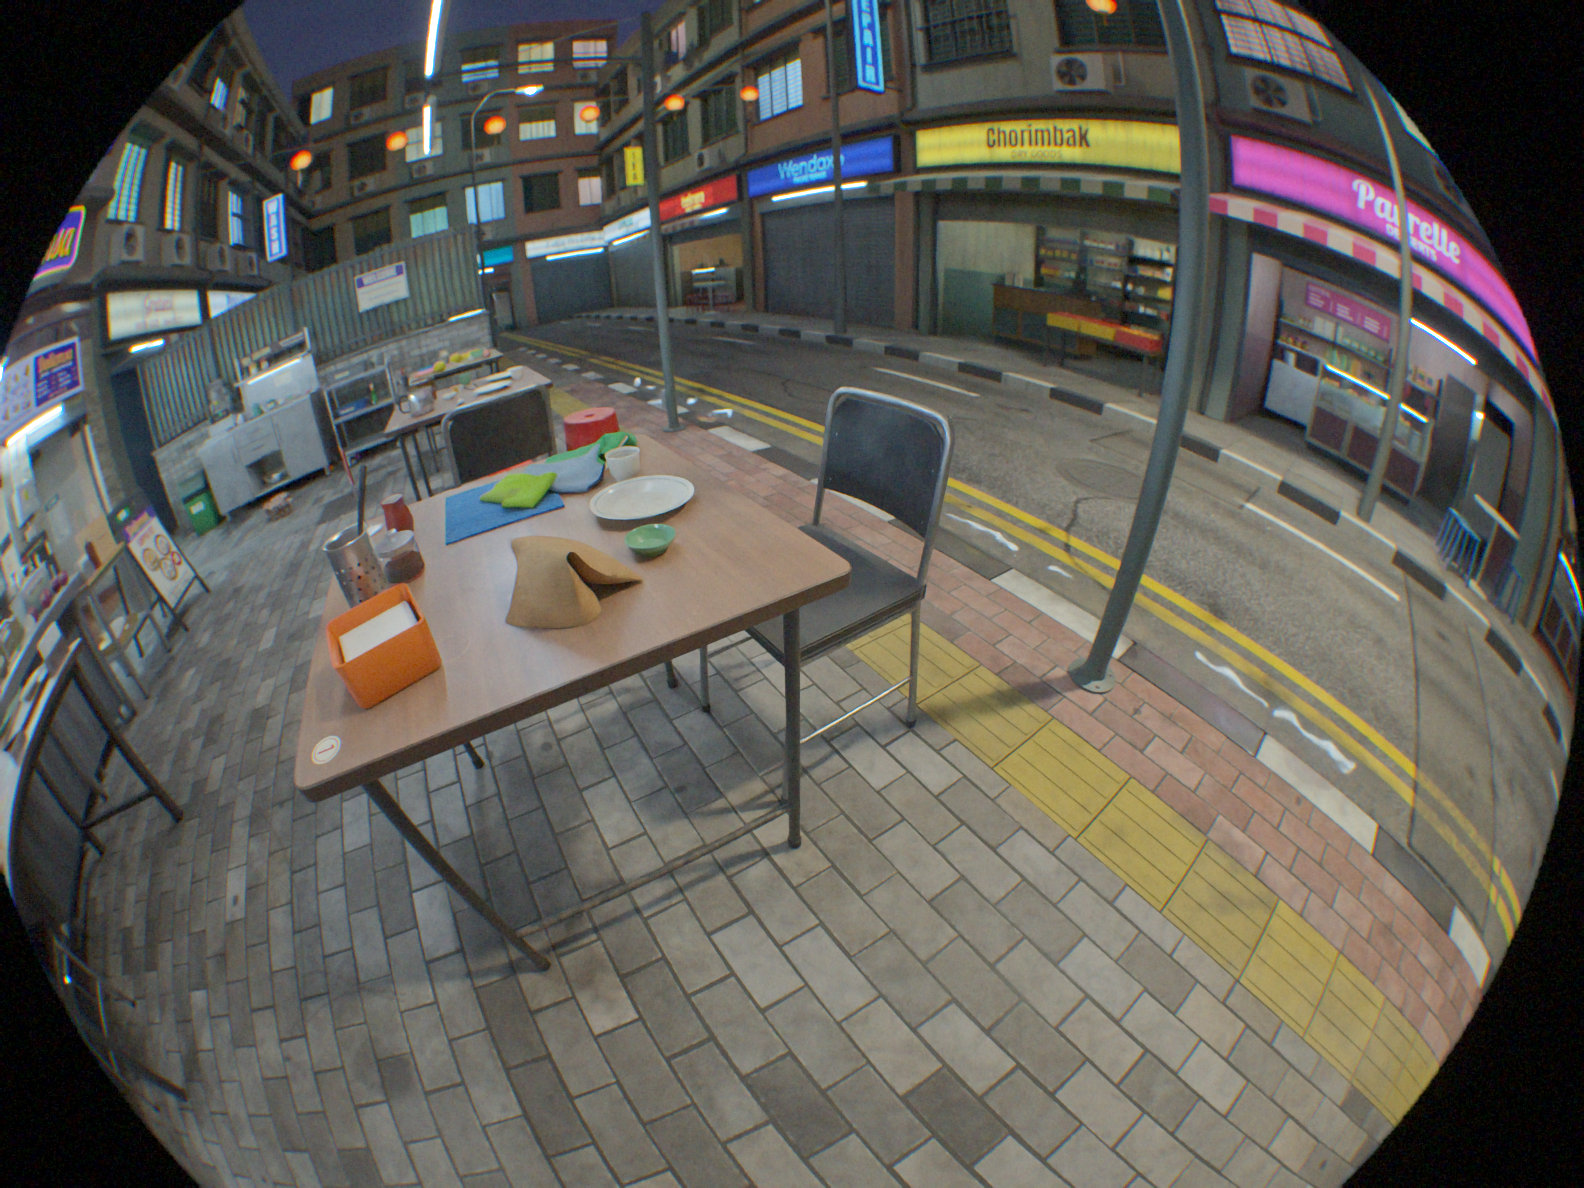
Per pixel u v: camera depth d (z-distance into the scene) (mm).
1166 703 1440
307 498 3613
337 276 3553
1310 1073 401
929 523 1108
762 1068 768
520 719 543
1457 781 761
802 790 1314
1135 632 1731
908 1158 590
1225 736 1292
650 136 2509
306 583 2328
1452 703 1060
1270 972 681
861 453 1255
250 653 1816
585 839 1201
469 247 4226
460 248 4178
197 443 3237
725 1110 694
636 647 601
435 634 634
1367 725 1165
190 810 1067
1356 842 844
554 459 1154
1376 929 595
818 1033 823
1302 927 730
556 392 5465
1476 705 967
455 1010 807
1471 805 633
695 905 1066
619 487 945
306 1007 701
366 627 566
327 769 442
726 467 3101
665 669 1591
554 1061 753
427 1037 739
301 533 2947
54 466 1539
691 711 1554
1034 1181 492
